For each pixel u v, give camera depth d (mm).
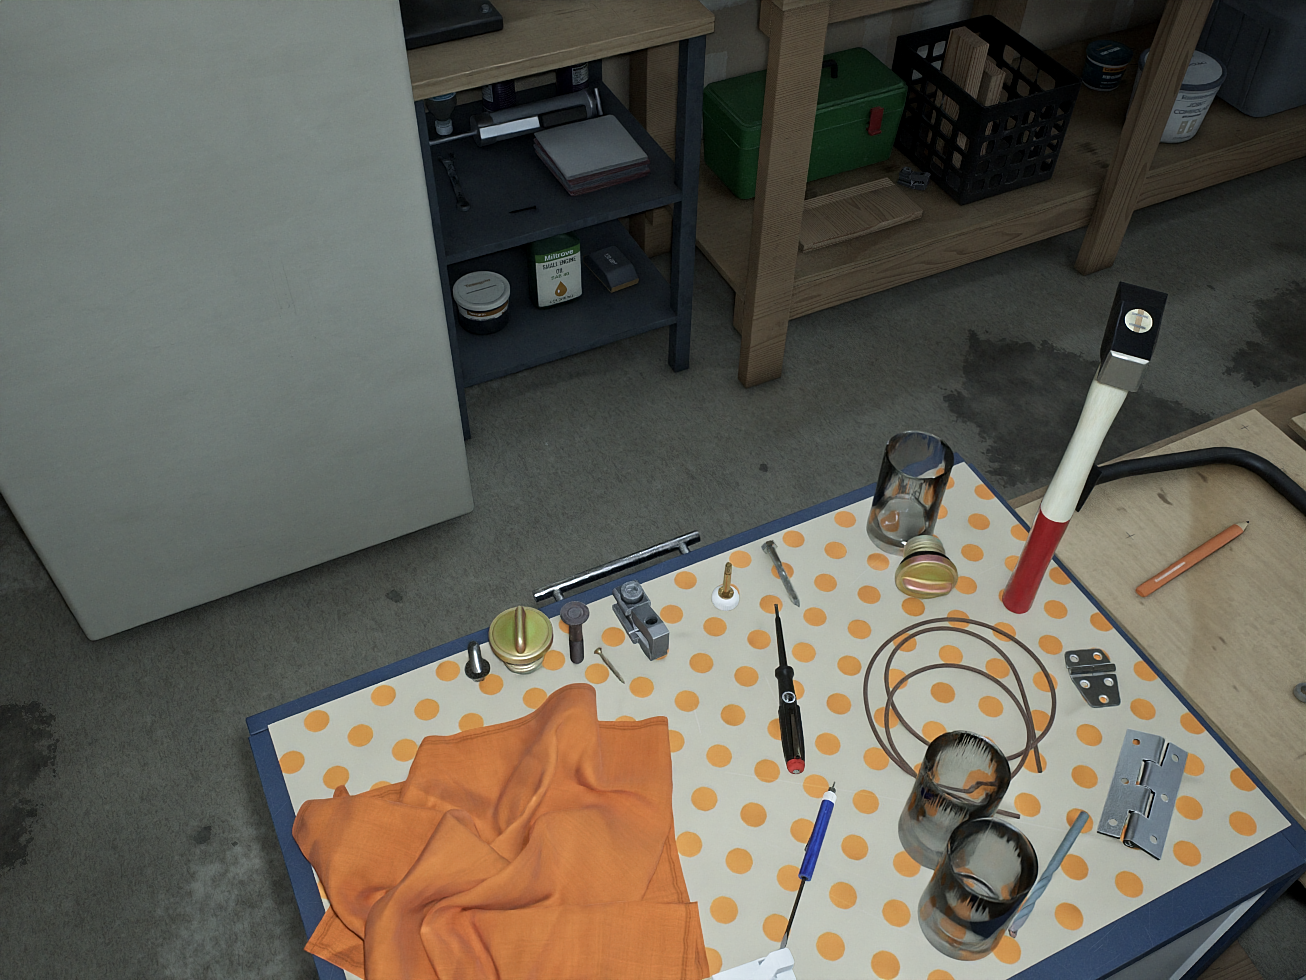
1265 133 2820
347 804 853
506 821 868
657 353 2617
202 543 1964
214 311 1669
